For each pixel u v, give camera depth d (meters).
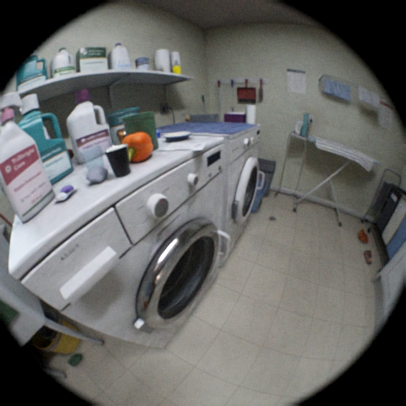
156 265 0.362
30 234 0.150
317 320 0.634
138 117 0.349
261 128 1.699
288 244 1.260
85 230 0.203
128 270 0.311
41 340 0.375
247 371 0.489
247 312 0.832
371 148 0.879
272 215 1.623
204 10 0.648
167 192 0.356
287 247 1.234
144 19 0.568
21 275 0.104
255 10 0.526
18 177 0.146
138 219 0.300
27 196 0.171
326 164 1.284
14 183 0.139
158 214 0.317
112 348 0.615
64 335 0.485
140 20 0.554
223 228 0.893
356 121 0.876
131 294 0.335
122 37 0.576
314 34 0.510
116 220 0.253
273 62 1.086
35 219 0.184
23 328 0.187
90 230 0.211
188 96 1.470
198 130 0.696
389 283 0.378
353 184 1.259
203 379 0.480
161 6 0.521
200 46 1.252
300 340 0.564
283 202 1.808
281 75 1.146
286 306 0.803
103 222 0.230
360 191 1.217
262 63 1.165
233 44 1.148
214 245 0.657
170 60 0.908
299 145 1.525
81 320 0.205
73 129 0.369
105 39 0.494
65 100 0.552
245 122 1.050
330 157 1.337
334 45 0.453
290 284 0.937
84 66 0.452
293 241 1.278
